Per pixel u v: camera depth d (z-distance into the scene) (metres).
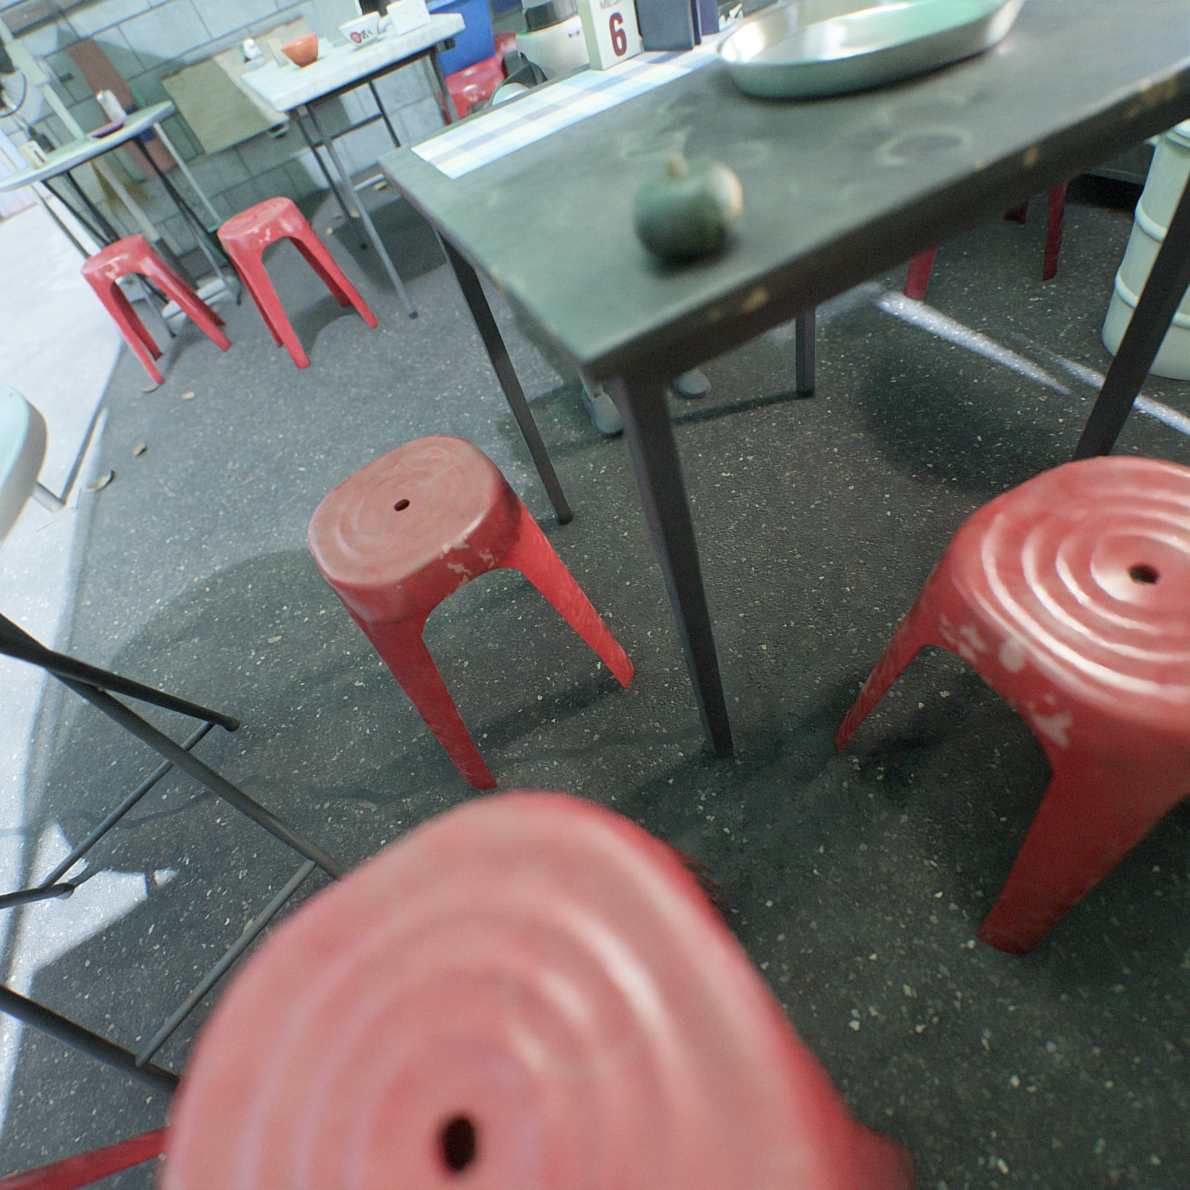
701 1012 0.248
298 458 1.881
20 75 3.052
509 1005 0.270
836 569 1.126
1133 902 0.721
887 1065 0.691
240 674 1.363
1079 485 0.576
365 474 0.901
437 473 0.854
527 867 0.306
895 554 1.113
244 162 3.684
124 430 2.377
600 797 0.978
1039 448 1.175
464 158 0.736
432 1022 0.273
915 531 1.132
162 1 3.115
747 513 1.267
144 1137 0.670
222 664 1.399
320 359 2.291
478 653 1.224
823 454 1.314
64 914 1.097
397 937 0.298
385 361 2.135
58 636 1.639
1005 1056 0.669
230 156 3.634
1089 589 0.511
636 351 0.393
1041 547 0.547
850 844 0.843
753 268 0.396
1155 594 0.494
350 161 3.914
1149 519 0.533
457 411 1.806
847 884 0.815
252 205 3.831
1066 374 1.274
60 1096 0.900
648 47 0.827
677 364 0.461
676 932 0.268
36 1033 0.971
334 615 1.402
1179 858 0.734
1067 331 1.353
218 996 0.936
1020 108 0.443
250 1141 0.261
